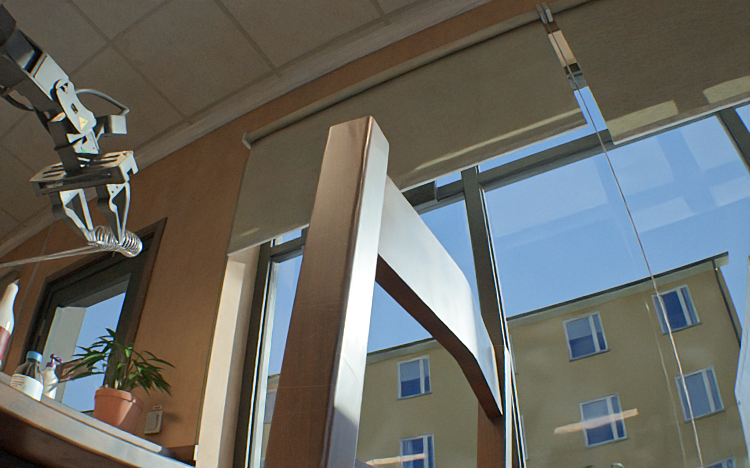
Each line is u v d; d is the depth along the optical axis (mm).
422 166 1760
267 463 221
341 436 228
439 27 2262
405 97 2027
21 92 528
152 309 2151
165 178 2754
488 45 1967
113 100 712
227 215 2244
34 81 508
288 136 2286
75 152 591
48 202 3286
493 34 1954
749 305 507
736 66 1338
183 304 2059
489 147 1659
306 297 267
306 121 2284
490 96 1789
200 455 1598
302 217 1920
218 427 1716
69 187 611
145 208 2686
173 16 2279
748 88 1279
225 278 2006
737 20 1420
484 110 1764
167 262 2286
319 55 2492
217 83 2604
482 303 1604
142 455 529
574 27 1787
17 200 3257
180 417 1725
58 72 541
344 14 2315
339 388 235
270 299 2120
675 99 1398
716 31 1445
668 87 1433
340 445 226
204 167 2590
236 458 1719
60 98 544
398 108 2006
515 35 1923
